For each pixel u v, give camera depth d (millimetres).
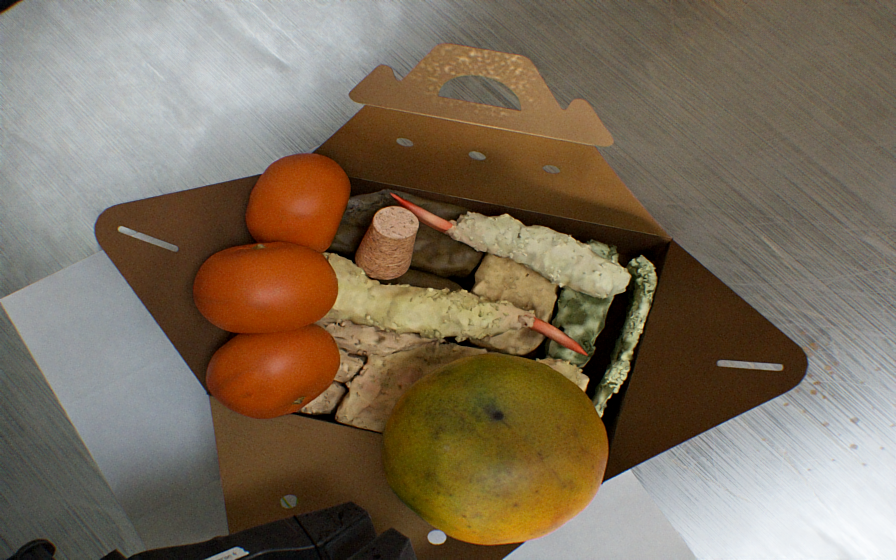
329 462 363
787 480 406
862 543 397
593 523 407
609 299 393
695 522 405
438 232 406
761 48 455
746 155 442
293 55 475
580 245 379
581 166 342
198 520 422
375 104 336
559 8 469
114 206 331
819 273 426
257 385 337
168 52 482
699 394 336
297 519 300
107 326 448
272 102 470
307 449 367
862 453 406
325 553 295
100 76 482
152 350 443
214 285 324
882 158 436
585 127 319
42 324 451
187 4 487
